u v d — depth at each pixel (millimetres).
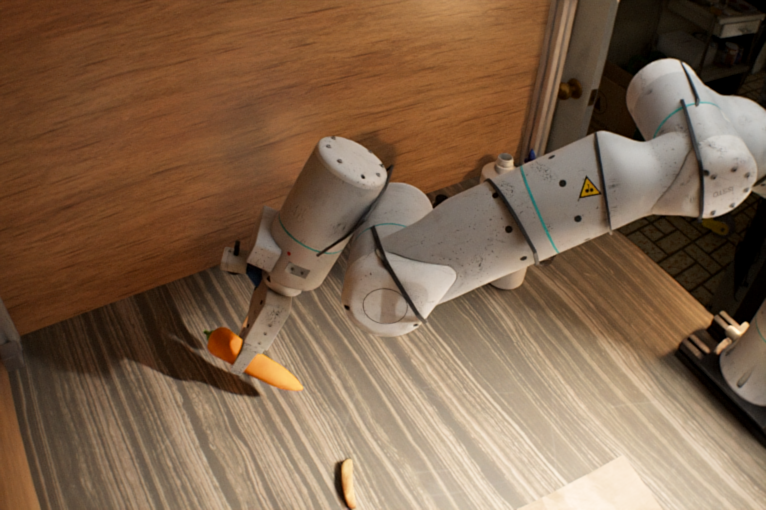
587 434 973
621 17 3057
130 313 1109
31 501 762
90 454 882
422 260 675
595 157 619
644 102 667
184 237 1132
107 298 1112
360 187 754
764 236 1796
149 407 963
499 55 1279
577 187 621
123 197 1006
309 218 778
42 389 960
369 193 767
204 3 878
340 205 764
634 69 3300
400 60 1152
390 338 1110
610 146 617
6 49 739
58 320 1073
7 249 926
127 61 866
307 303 1160
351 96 1144
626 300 1208
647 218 2828
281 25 975
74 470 855
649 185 606
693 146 587
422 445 951
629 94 699
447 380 1048
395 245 690
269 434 948
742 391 969
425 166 1369
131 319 1098
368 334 1114
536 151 1486
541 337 1128
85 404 950
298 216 785
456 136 1363
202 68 946
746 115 662
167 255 1134
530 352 1101
